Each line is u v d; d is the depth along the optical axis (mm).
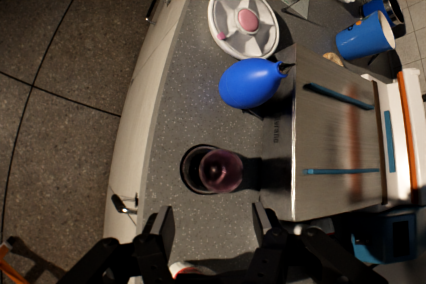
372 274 78
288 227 240
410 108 386
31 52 611
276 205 249
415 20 749
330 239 106
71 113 688
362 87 422
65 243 481
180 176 221
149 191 191
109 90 840
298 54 322
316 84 316
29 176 482
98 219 618
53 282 369
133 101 607
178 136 237
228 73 260
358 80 419
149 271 63
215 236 220
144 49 804
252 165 292
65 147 629
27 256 347
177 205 206
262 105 339
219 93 295
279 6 440
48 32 683
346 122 352
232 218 244
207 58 298
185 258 185
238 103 259
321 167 283
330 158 300
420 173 334
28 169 488
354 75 414
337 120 338
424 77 663
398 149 447
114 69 882
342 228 365
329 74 360
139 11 1045
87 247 535
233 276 76
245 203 264
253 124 317
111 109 823
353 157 337
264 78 241
